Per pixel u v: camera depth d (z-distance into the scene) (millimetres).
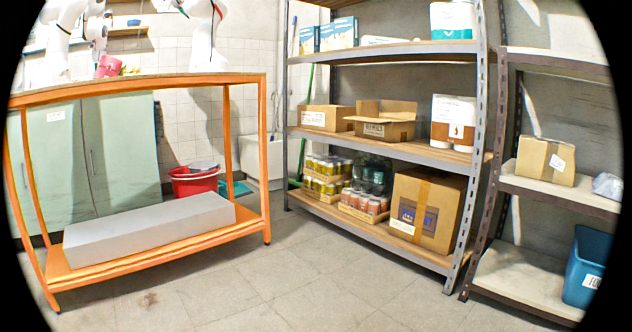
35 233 906
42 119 892
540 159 681
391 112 1359
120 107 1204
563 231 840
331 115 1450
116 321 697
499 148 748
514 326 679
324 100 2024
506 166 872
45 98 546
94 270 756
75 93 632
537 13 790
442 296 945
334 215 1459
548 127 880
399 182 1161
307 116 1597
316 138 1481
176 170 1819
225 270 1145
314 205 1592
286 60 1598
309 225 1627
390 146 1114
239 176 2435
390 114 1364
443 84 1292
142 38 1645
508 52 662
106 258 832
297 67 2221
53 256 745
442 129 1068
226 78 1063
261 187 1314
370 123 1255
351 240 1450
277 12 2332
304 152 2307
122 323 698
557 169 633
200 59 1078
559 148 623
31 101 504
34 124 859
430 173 1154
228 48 2123
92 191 1162
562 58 514
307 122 1605
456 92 1241
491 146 1134
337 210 1524
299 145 2237
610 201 447
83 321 627
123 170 1275
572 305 535
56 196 1006
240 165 2423
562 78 778
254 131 2448
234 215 1284
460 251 897
